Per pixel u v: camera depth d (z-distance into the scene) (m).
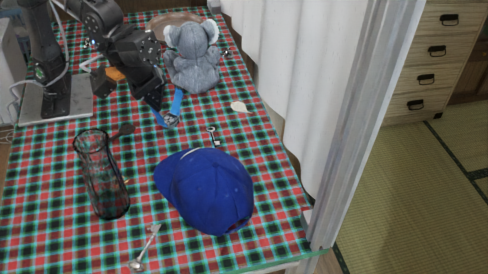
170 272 0.774
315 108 0.811
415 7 0.468
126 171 0.949
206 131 1.059
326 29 0.728
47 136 1.017
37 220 0.837
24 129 1.031
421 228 1.789
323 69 0.745
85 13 0.774
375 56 0.491
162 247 0.812
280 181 0.951
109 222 0.846
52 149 0.986
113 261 0.783
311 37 0.794
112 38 0.763
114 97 1.140
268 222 0.868
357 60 0.527
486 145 2.203
